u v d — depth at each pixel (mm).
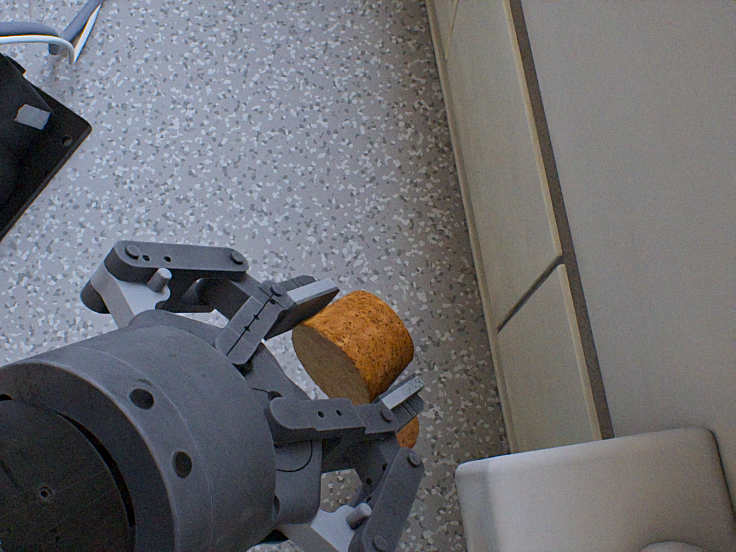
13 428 195
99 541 193
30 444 192
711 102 185
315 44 490
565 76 285
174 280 307
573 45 272
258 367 294
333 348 343
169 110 482
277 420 267
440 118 480
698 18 185
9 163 455
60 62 488
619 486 203
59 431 200
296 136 478
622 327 266
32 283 460
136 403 208
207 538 216
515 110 334
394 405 331
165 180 473
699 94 190
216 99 483
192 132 479
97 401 208
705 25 182
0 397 224
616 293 267
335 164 474
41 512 183
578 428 310
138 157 475
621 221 252
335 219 468
